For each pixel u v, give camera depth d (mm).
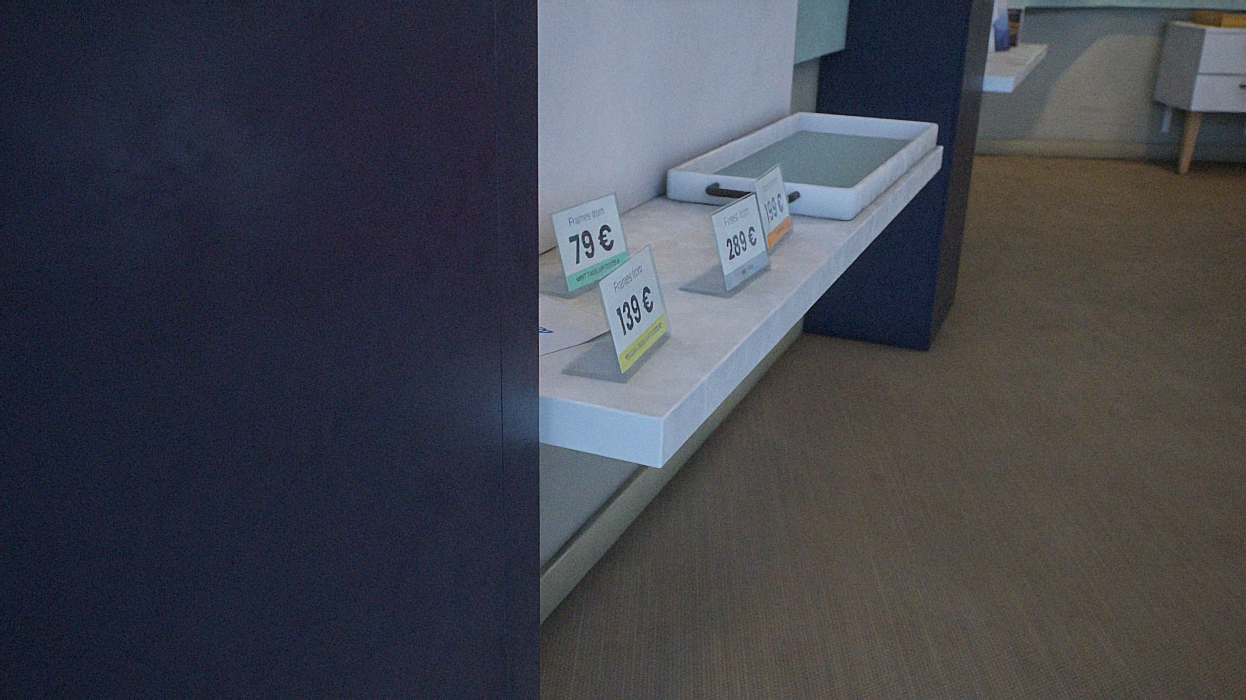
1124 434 1754
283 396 376
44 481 292
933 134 1382
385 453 439
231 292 345
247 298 352
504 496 542
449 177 450
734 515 1473
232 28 327
